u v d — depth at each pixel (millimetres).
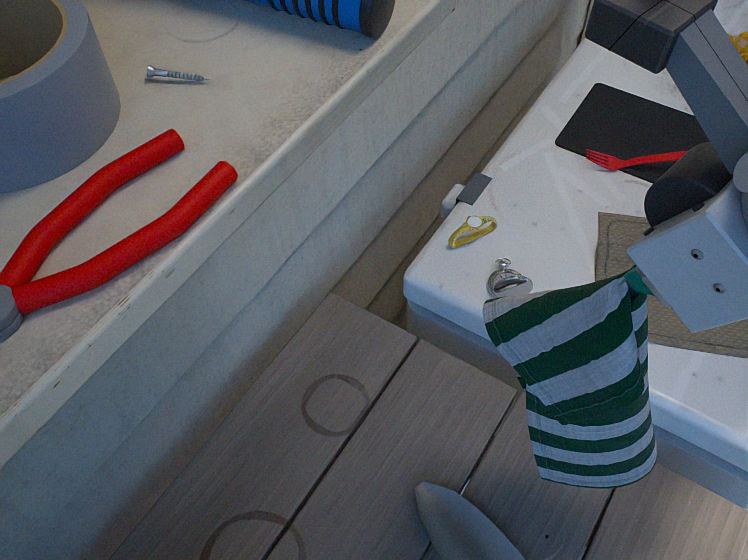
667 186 360
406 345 847
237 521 724
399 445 771
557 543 706
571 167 982
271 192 338
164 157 323
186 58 375
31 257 282
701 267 349
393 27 389
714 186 345
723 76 319
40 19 341
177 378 731
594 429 546
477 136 1281
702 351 801
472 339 892
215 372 810
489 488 741
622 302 445
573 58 1131
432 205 1223
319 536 714
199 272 692
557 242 902
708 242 337
